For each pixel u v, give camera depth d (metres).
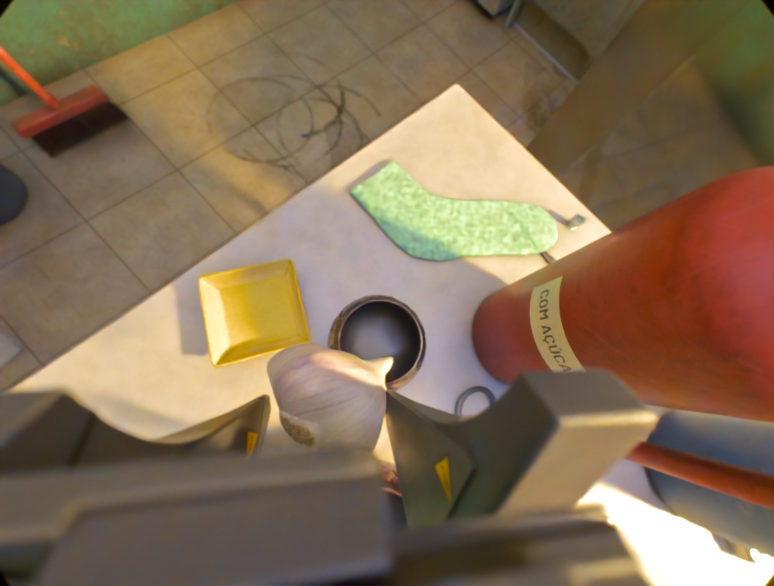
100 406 0.253
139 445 0.053
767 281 0.100
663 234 0.127
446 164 0.361
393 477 0.226
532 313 0.206
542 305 0.196
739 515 0.236
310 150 1.183
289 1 1.341
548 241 0.343
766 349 0.101
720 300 0.106
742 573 0.298
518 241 0.340
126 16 1.098
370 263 0.317
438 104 0.381
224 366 0.273
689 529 0.300
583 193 0.786
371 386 0.141
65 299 0.937
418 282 0.320
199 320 0.279
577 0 1.248
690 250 0.114
